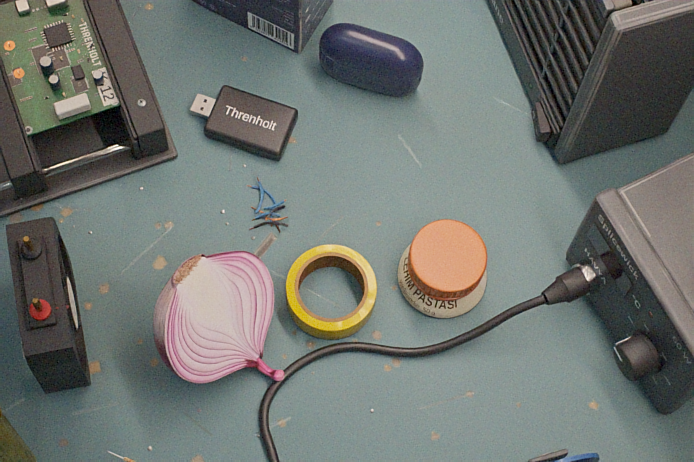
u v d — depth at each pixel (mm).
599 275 784
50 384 762
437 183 847
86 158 826
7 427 692
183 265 765
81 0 847
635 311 758
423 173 849
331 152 852
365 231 834
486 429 793
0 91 818
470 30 887
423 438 789
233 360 782
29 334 719
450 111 866
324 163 849
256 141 839
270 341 807
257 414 791
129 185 839
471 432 792
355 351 807
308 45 878
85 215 830
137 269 819
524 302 794
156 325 761
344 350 802
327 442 786
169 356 756
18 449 722
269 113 846
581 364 809
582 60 757
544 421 796
